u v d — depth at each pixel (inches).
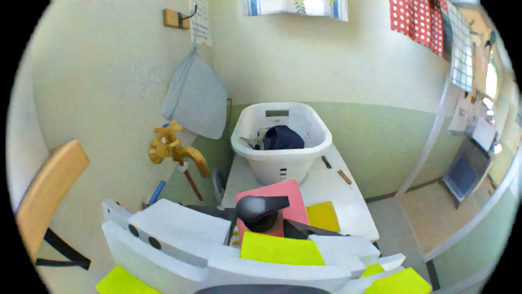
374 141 32.68
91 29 2.33
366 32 18.41
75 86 2.80
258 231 4.48
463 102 19.39
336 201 17.51
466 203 25.38
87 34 2.24
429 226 30.73
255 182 21.55
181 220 2.27
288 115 29.69
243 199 4.27
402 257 2.13
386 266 2.09
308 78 25.18
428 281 13.58
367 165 37.55
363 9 15.58
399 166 38.15
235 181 21.90
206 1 15.94
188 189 15.77
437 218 31.26
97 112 4.80
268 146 19.07
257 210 3.95
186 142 16.14
